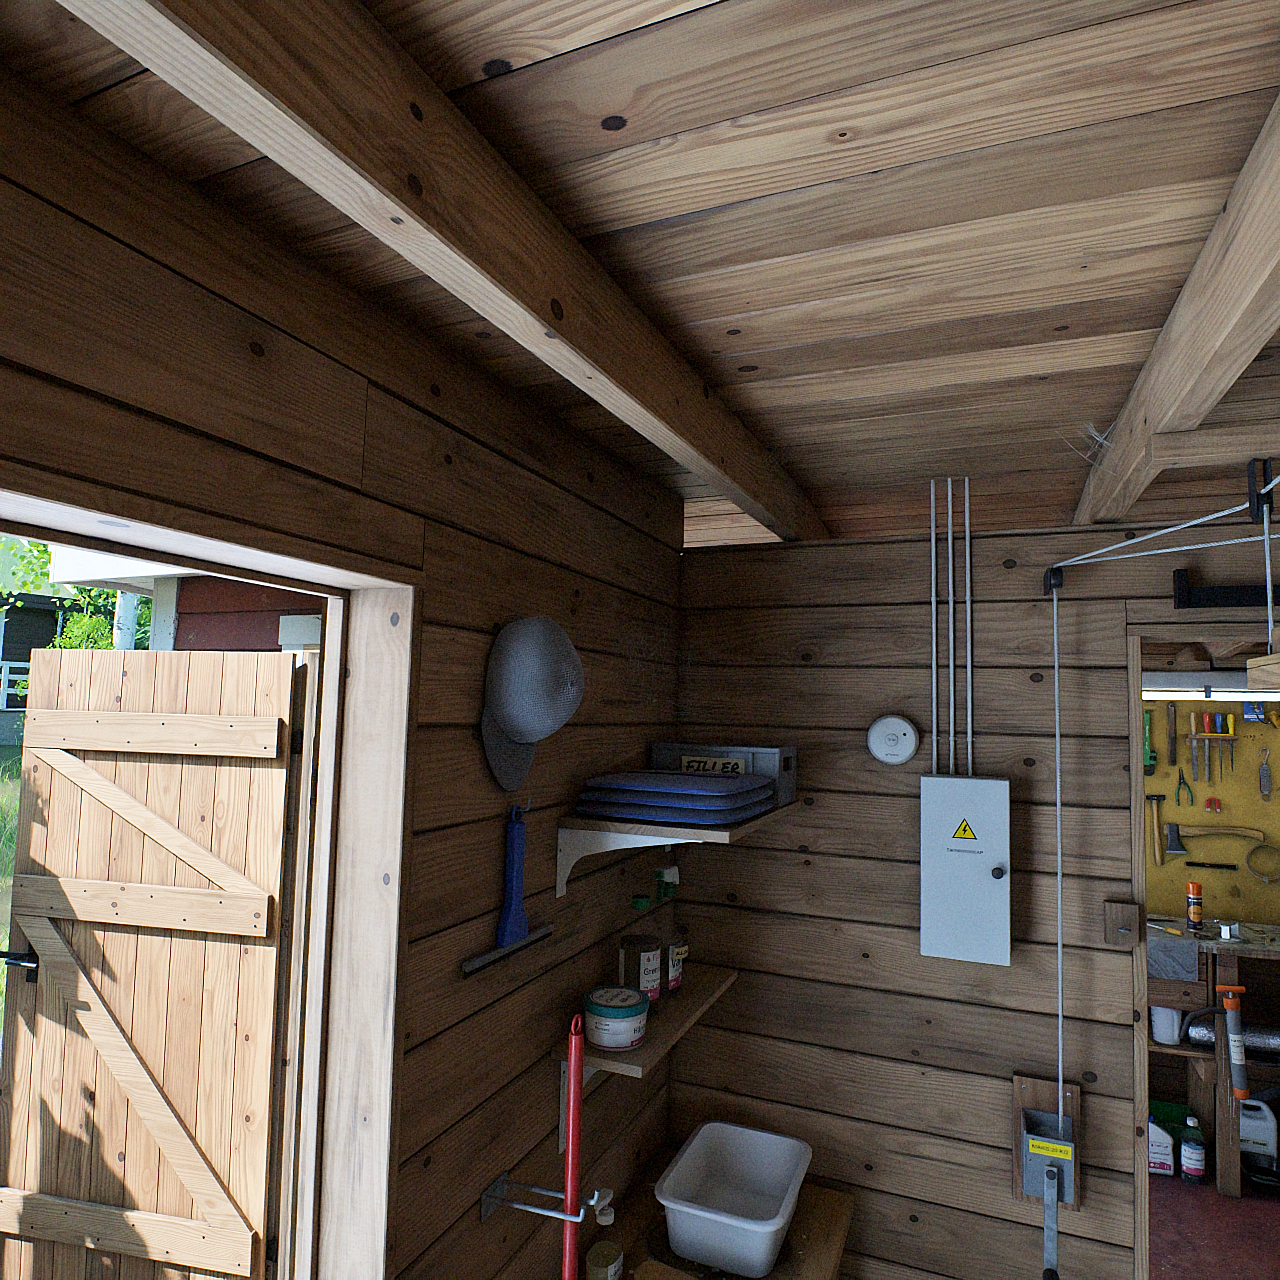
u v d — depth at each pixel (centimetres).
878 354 112.7
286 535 84.4
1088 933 156.7
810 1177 173.1
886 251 85.8
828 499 197.8
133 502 68.6
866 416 138.6
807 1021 176.3
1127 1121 151.2
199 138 68.3
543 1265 132.8
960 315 100.3
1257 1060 309.6
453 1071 110.8
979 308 98.3
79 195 64.9
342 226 82.0
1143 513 194.0
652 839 133.3
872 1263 166.5
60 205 63.5
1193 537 155.6
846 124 66.2
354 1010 101.1
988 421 140.1
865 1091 170.3
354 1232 98.2
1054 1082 154.6
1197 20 54.5
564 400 132.9
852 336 107.4
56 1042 241.4
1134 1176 149.7
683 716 194.0
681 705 194.4
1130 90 61.4
